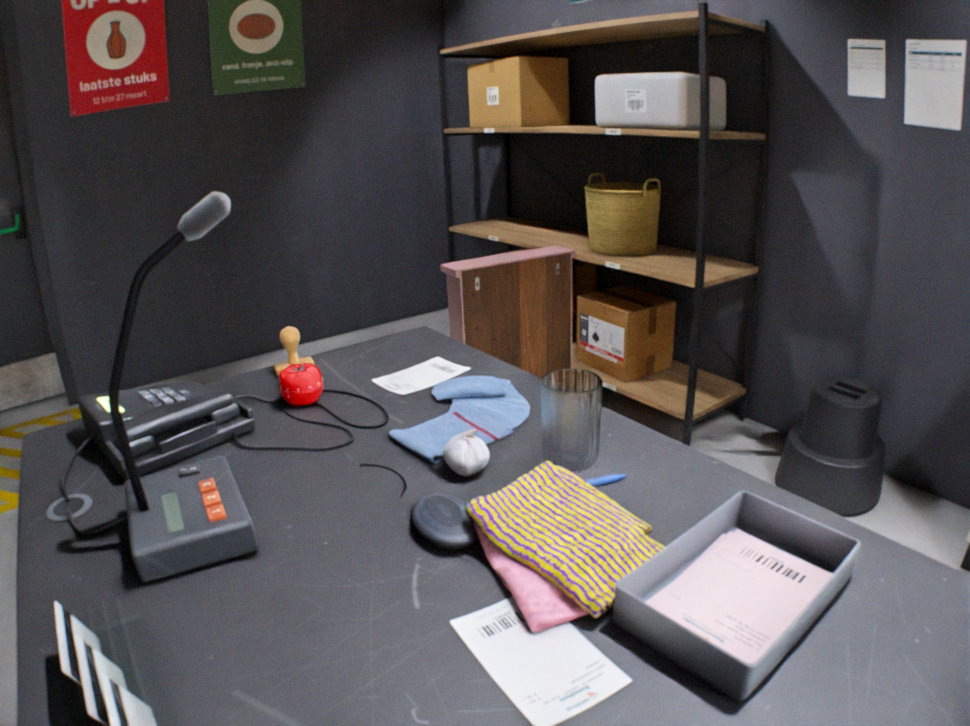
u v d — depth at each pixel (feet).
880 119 6.275
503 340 7.581
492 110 10.101
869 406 6.343
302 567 1.846
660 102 7.364
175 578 1.775
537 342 7.853
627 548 1.741
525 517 1.886
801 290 7.828
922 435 6.770
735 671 1.281
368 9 11.587
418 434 2.599
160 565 1.733
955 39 5.243
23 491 2.201
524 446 2.506
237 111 10.772
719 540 1.854
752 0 7.117
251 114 10.945
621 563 1.695
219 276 11.488
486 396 2.938
